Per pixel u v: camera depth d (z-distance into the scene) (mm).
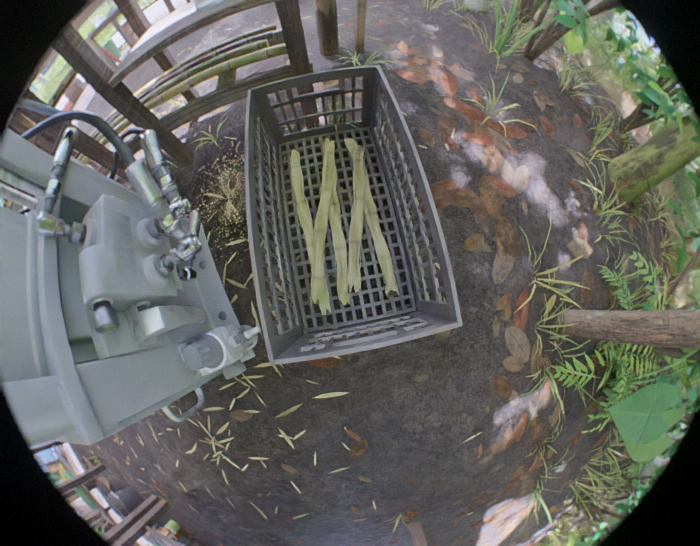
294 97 448
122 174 476
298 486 487
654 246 464
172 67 410
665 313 147
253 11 791
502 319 558
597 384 485
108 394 130
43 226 79
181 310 291
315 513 467
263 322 325
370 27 724
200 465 483
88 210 195
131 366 193
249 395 531
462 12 735
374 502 478
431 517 458
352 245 558
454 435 515
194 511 427
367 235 573
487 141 629
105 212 183
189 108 420
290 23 274
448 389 536
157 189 212
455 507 463
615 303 514
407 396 535
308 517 462
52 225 95
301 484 489
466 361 546
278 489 483
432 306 434
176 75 388
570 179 590
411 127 633
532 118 633
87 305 140
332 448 512
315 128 586
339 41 697
